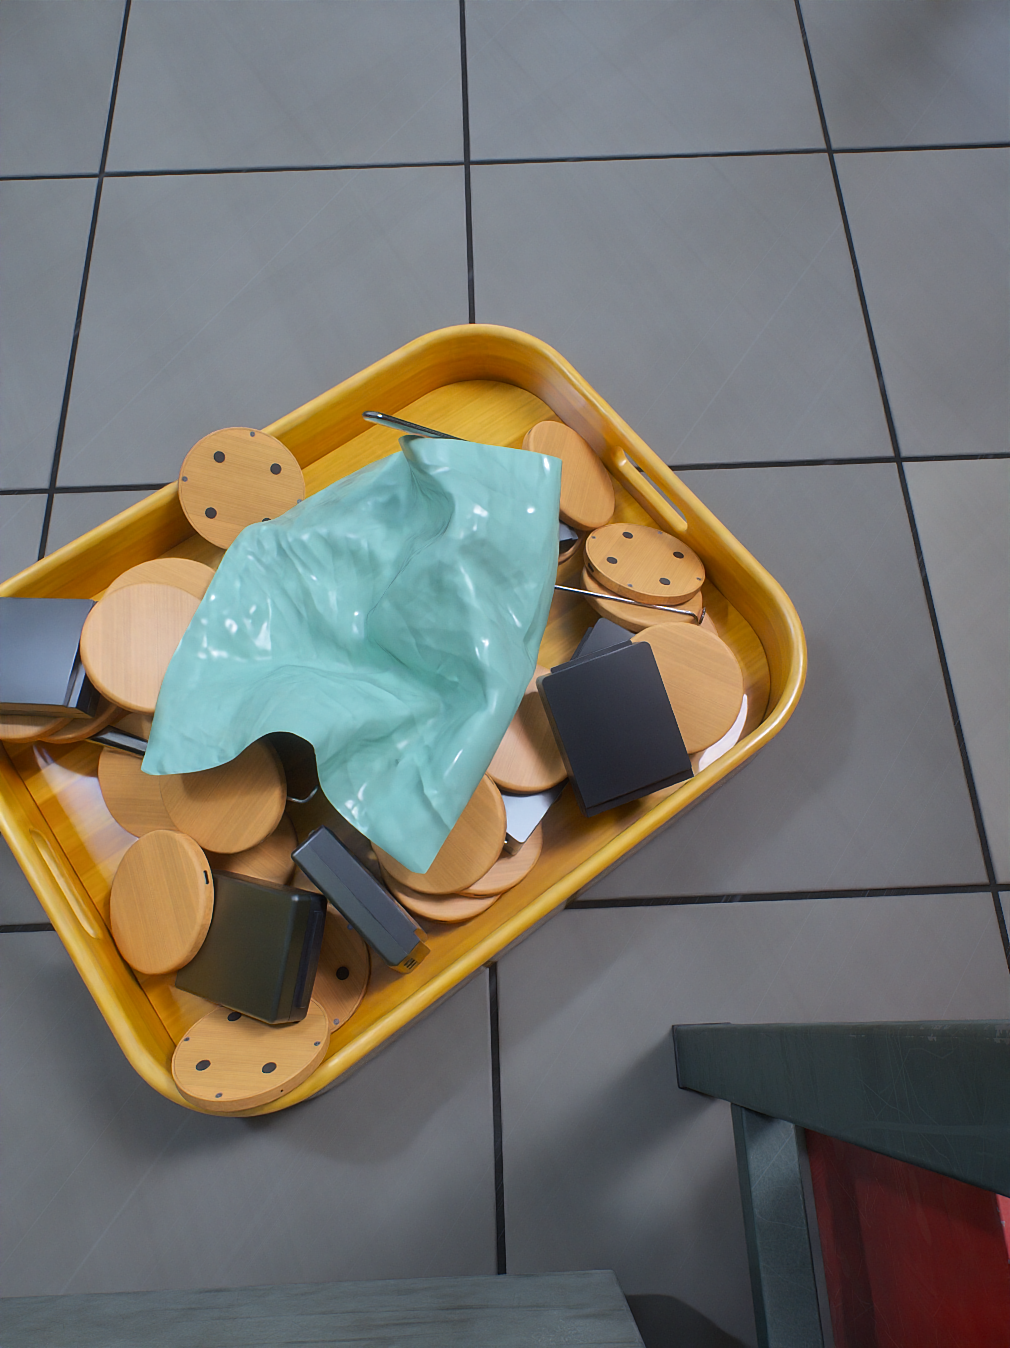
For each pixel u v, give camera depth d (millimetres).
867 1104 267
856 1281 478
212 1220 550
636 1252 543
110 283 805
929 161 852
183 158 857
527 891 604
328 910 591
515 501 583
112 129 871
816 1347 405
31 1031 588
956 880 619
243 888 548
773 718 589
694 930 608
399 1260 542
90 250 820
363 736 553
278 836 607
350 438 728
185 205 837
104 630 573
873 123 869
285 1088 496
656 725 569
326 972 577
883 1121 255
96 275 808
